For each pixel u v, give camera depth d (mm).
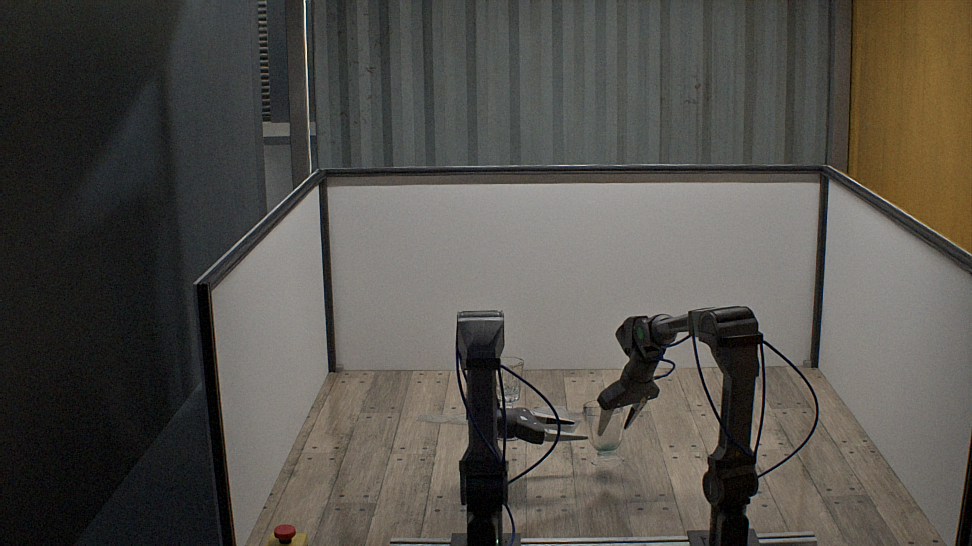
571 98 3261
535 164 3319
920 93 2572
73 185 3638
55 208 3487
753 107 3263
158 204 4546
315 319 2900
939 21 2414
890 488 2277
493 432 1949
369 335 3075
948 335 2042
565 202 2968
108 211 3971
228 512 1926
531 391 2919
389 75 3266
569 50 3227
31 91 3281
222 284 1991
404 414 2775
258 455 2241
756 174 2933
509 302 3039
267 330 2347
